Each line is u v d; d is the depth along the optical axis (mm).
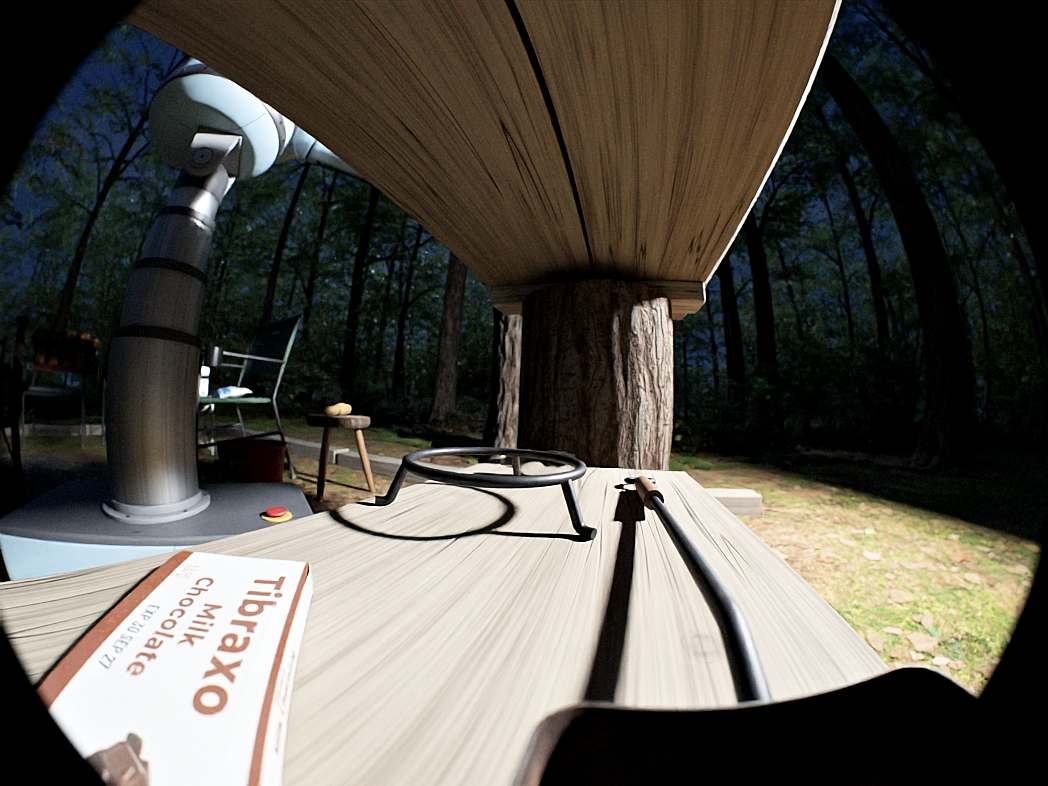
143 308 229
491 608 122
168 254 248
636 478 346
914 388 2688
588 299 520
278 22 74
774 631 81
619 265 539
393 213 11514
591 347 519
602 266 552
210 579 79
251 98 229
